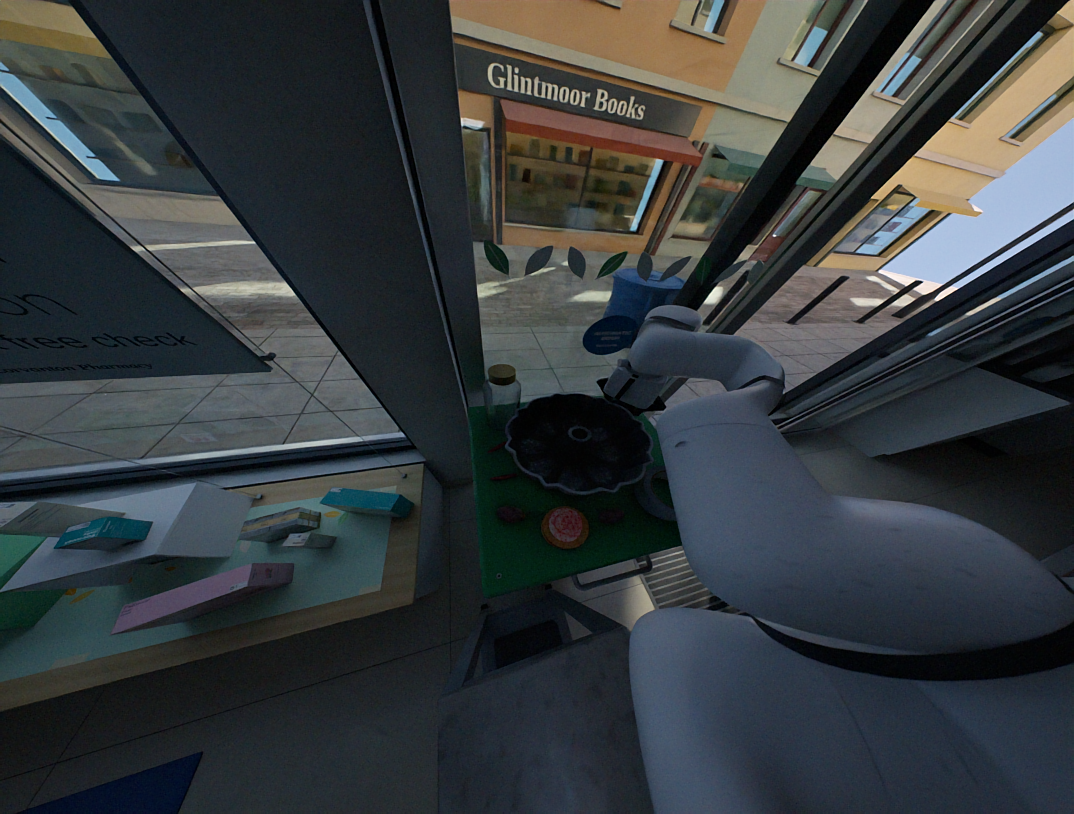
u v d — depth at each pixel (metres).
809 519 0.123
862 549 0.112
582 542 0.380
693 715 0.116
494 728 0.327
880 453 1.853
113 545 0.565
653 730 0.119
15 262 0.257
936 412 1.600
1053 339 1.341
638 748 0.327
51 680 0.546
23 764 0.671
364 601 0.697
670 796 0.104
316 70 0.236
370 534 0.821
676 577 1.161
